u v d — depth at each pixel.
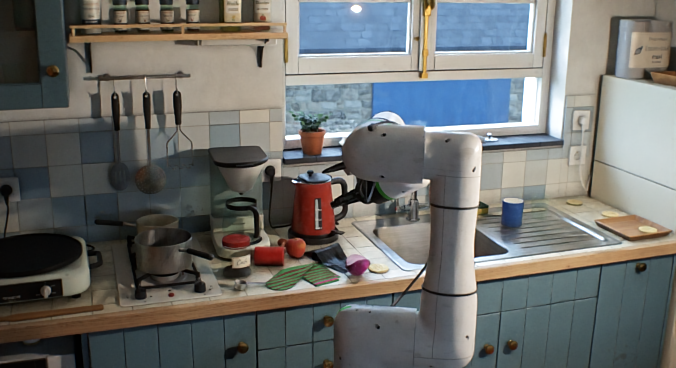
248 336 2.223
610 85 3.017
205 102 2.584
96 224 2.412
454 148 1.541
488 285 2.465
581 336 2.662
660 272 2.711
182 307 2.086
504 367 2.580
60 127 2.436
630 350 2.764
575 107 3.083
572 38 3.004
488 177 3.030
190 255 2.244
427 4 2.848
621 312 2.697
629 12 3.064
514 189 3.088
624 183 2.982
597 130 3.119
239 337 2.214
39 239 2.305
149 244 2.310
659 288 2.730
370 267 2.366
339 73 2.846
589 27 3.018
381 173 1.567
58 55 2.096
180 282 2.201
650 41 2.917
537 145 3.046
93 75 2.438
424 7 2.850
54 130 2.432
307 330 2.283
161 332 2.128
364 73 2.866
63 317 2.009
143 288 2.133
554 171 3.131
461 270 1.577
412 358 1.599
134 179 2.561
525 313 2.549
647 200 2.862
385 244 2.586
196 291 2.168
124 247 2.512
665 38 2.941
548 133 3.190
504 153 3.026
